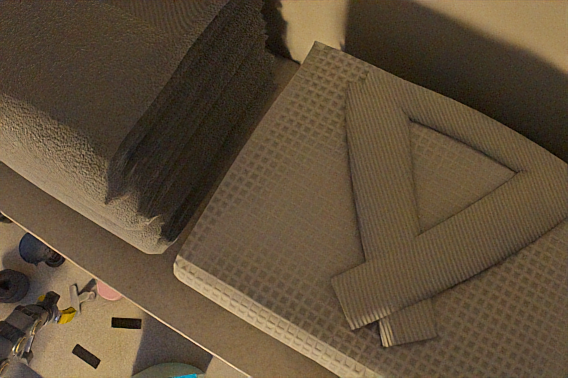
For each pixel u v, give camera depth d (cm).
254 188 40.5
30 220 56.1
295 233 39.2
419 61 47.9
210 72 44.0
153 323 129.0
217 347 51.8
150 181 43.8
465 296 37.4
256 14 45.7
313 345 37.1
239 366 51.2
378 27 46.8
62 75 36.1
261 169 41.0
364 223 38.8
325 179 40.4
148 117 37.6
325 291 37.9
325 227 39.3
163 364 124.1
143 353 127.0
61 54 36.7
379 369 36.2
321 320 37.2
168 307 53.1
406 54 48.1
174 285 53.7
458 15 39.7
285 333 37.5
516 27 37.3
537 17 35.2
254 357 51.5
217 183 56.7
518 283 37.5
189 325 52.5
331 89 42.9
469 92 47.8
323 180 40.4
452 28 41.4
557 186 39.4
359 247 38.8
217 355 51.6
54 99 35.6
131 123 36.2
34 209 56.4
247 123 57.8
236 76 49.2
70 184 36.9
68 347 127.7
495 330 36.6
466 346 36.3
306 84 43.3
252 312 37.9
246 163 41.5
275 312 37.5
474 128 41.0
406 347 36.5
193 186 51.1
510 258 38.1
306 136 41.6
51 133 35.5
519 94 43.9
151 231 49.1
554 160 40.2
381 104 41.7
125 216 43.1
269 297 37.7
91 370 126.0
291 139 41.6
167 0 38.7
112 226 50.0
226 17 41.6
